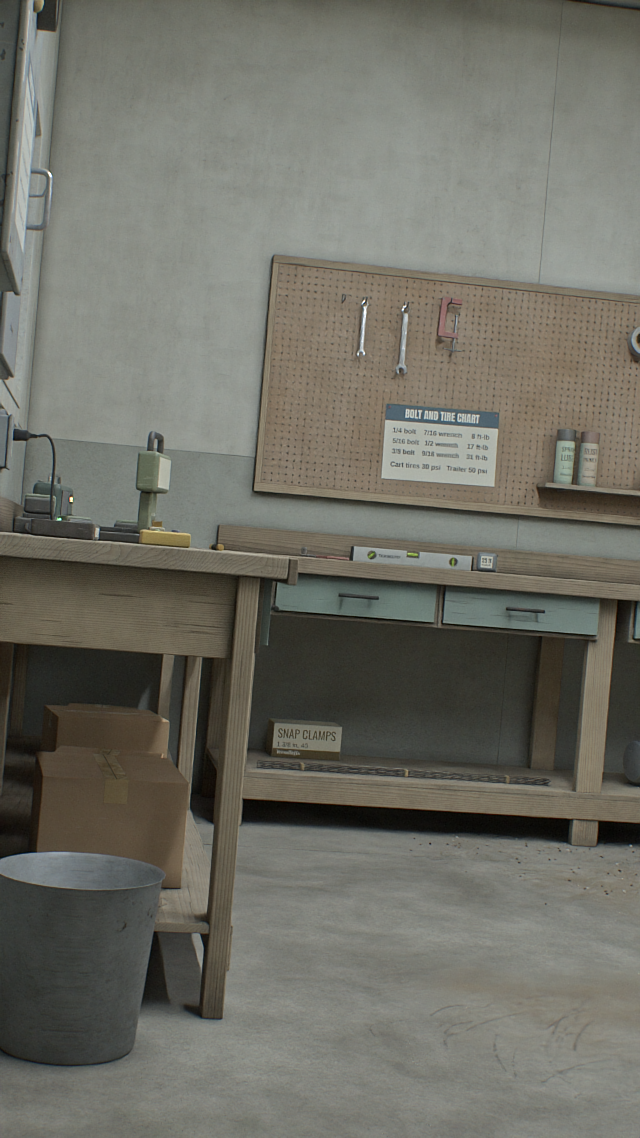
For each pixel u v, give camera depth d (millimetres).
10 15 1654
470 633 5793
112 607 2953
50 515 3675
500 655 5811
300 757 5485
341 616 5081
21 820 3873
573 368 5800
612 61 5827
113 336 5581
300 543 5673
